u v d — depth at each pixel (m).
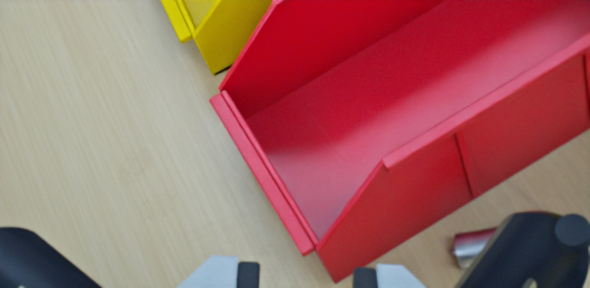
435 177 0.611
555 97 0.612
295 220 0.620
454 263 0.629
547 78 0.597
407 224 0.630
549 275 0.399
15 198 0.711
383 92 0.686
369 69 0.695
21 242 0.445
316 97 0.694
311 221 0.655
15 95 0.750
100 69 0.745
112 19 0.762
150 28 0.752
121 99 0.730
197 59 0.732
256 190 0.677
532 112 0.612
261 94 0.688
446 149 0.599
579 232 0.389
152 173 0.698
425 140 0.583
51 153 0.722
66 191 0.706
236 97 0.680
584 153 0.643
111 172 0.705
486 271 0.415
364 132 0.675
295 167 0.674
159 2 0.761
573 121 0.636
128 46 0.749
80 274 0.451
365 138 0.673
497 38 0.686
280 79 0.687
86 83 0.742
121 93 0.732
